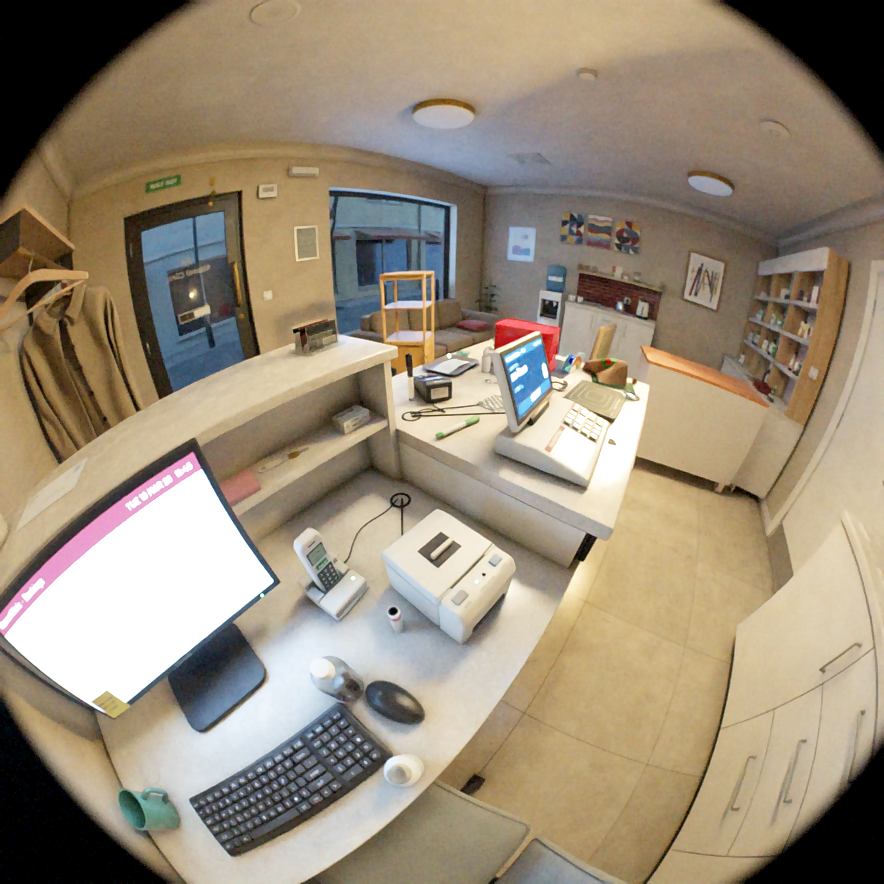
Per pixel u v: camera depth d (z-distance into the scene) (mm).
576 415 711
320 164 1696
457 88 904
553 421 666
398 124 1384
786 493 1267
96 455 268
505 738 736
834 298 640
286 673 369
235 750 220
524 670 968
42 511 136
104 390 569
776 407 1374
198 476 287
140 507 219
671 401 1665
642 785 457
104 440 307
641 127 929
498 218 3620
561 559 584
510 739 731
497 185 3227
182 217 1110
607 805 428
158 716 197
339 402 682
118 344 558
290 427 592
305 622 459
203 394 442
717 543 1401
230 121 695
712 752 452
